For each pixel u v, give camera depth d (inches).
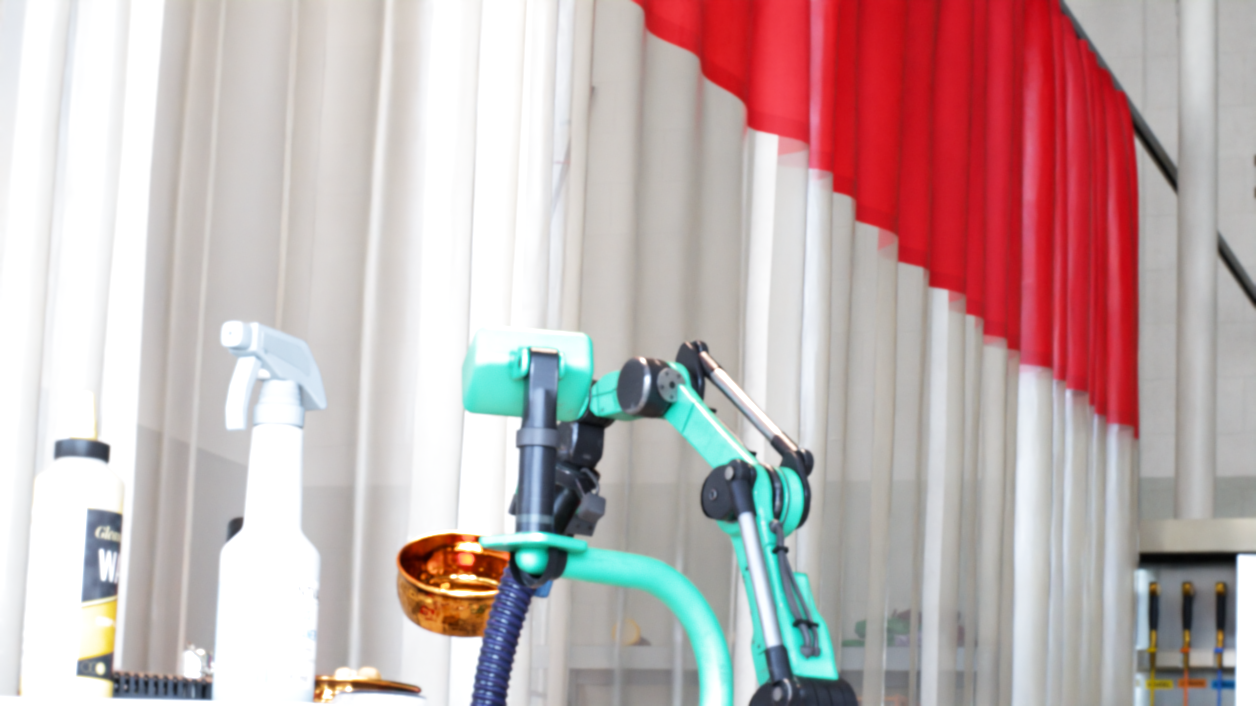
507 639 108.49
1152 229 482.80
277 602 88.60
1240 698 345.27
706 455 113.79
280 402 90.33
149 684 93.09
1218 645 348.12
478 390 99.53
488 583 123.36
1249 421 472.77
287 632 88.57
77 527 90.08
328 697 98.46
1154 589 350.92
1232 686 351.31
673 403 115.95
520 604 108.82
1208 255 365.12
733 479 107.85
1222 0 486.01
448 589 122.78
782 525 108.78
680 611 100.45
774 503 109.37
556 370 97.82
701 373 116.84
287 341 90.65
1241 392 473.93
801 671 105.97
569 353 99.44
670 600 100.18
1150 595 351.33
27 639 90.03
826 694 105.55
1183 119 368.82
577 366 99.35
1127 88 488.13
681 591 100.13
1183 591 349.93
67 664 89.37
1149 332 480.02
